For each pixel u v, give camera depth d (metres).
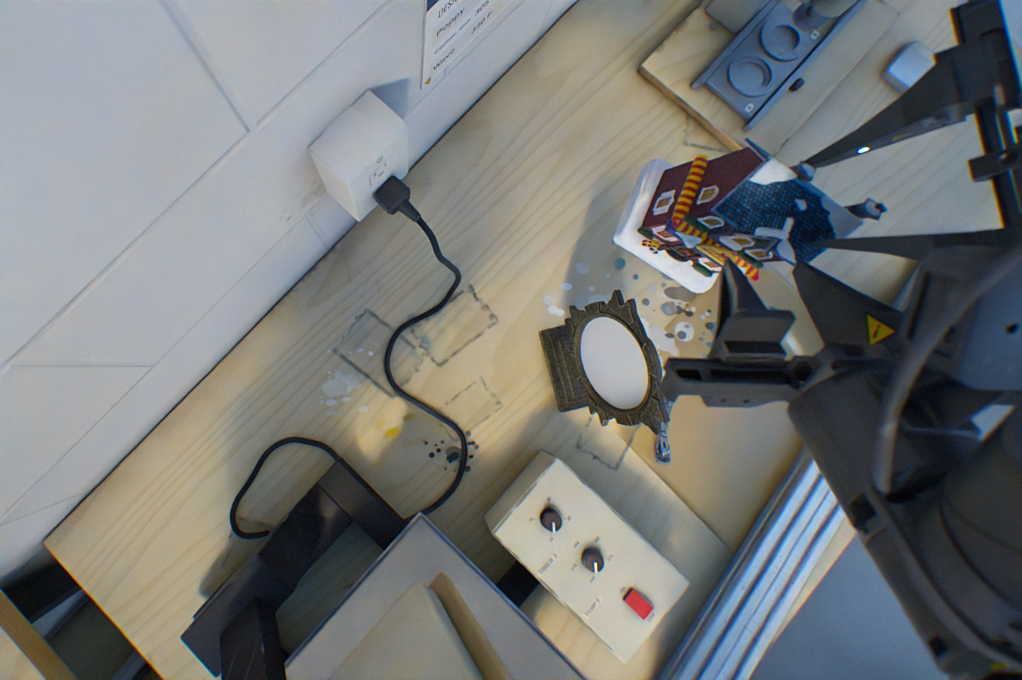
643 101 0.764
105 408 0.517
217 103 0.312
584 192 0.742
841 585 1.452
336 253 0.726
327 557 0.664
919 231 0.735
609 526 0.601
